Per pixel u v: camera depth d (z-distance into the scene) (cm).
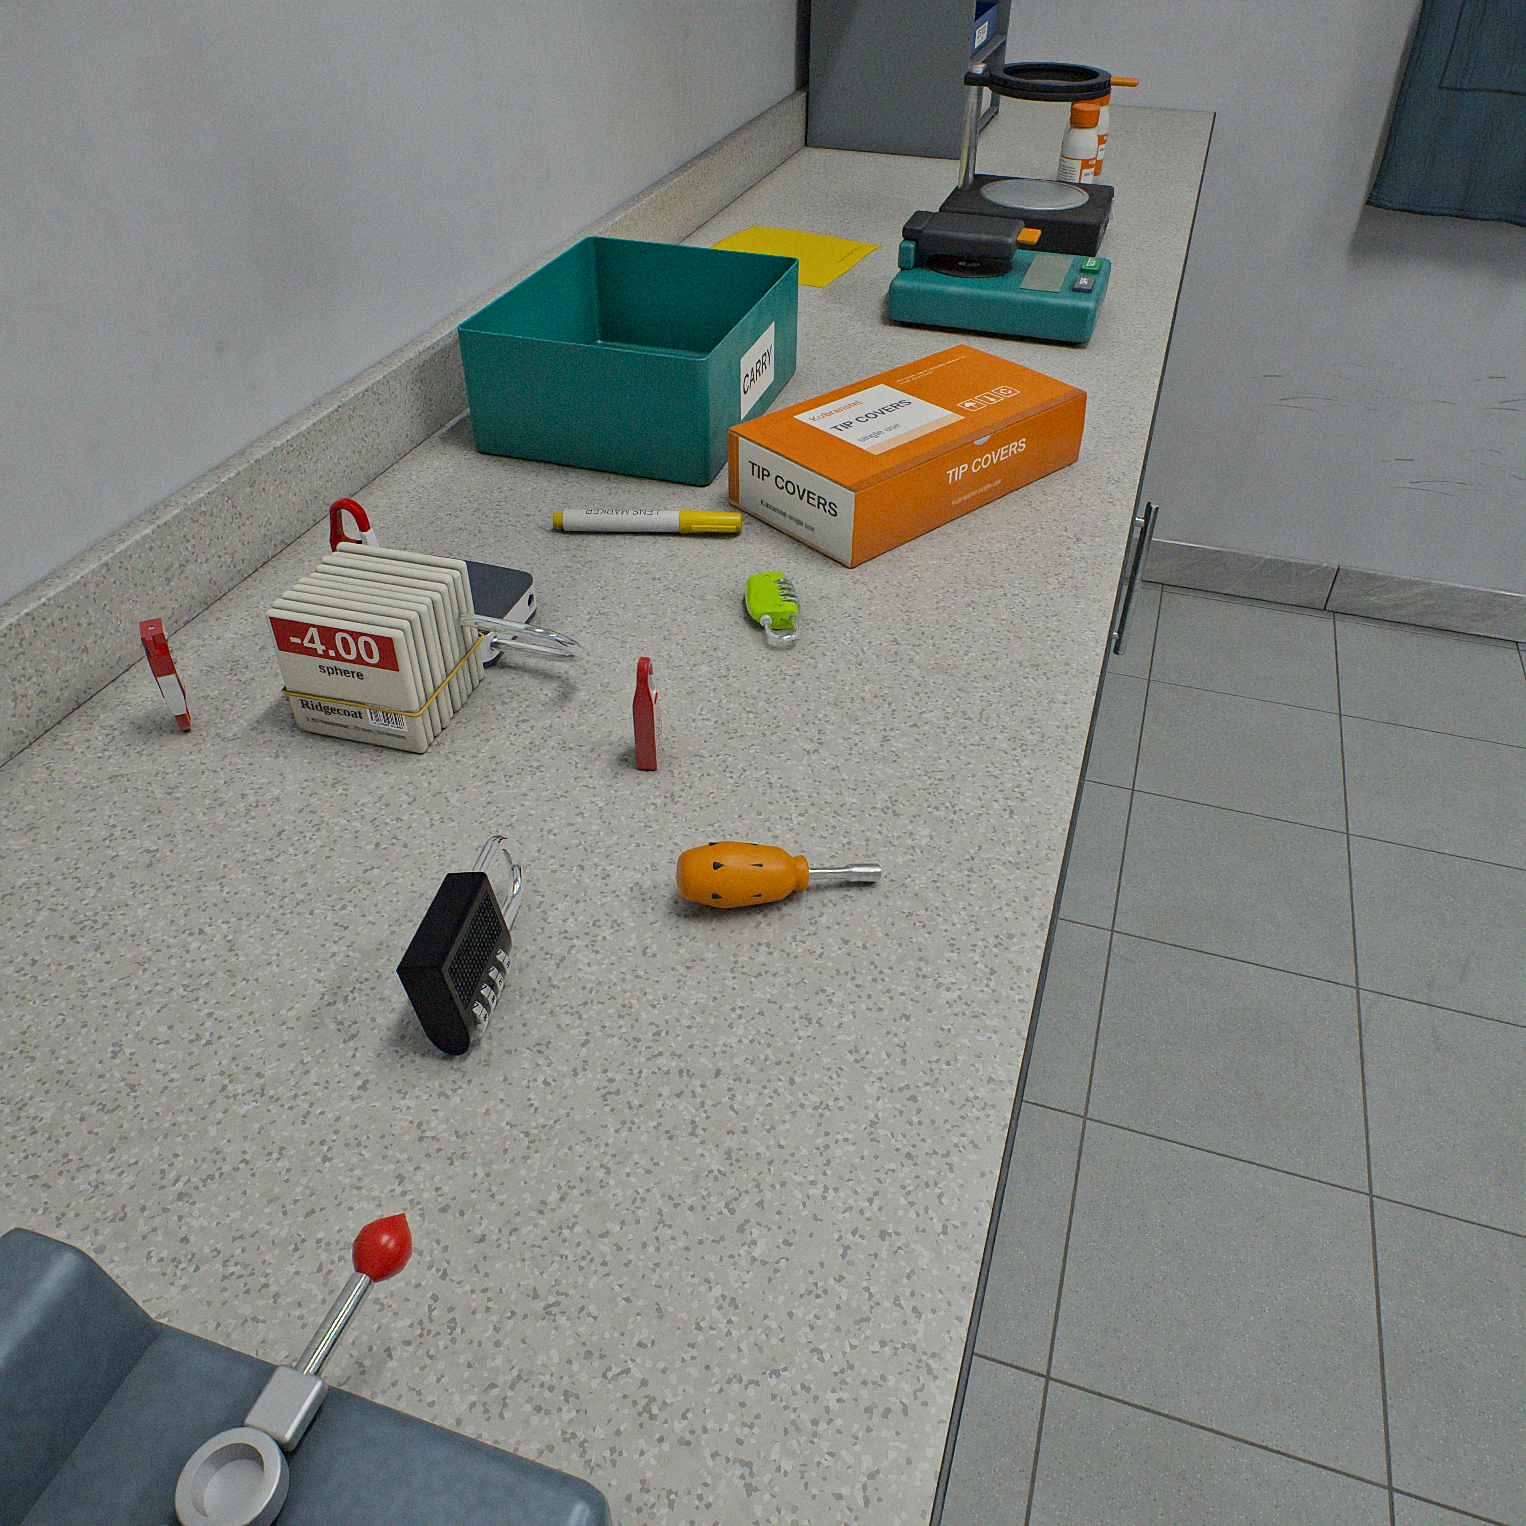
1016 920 58.5
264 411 83.5
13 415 65.1
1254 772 203.2
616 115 124.2
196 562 77.5
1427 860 187.2
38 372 66.1
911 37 165.6
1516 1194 143.2
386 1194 47.0
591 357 89.5
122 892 59.4
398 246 94.1
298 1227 45.9
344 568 68.0
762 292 108.2
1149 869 185.0
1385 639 235.0
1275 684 223.1
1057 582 83.1
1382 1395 125.4
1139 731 211.6
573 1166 48.0
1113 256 139.3
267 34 76.9
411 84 91.6
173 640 76.5
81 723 69.8
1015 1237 138.2
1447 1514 116.8
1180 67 197.2
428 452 97.8
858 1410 41.0
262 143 78.3
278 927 57.7
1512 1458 120.8
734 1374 41.9
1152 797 198.0
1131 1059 157.6
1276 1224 139.9
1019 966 56.3
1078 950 172.0
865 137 174.9
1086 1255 136.7
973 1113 50.1
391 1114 49.8
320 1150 48.4
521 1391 41.3
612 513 86.8
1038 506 91.7
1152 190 161.5
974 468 88.3
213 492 77.6
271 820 63.5
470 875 53.0
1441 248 200.9
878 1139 49.1
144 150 69.7
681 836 62.9
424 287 98.4
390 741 67.8
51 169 64.3
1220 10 191.1
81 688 70.7
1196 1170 145.2
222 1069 51.4
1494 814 195.6
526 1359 42.2
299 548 85.6
